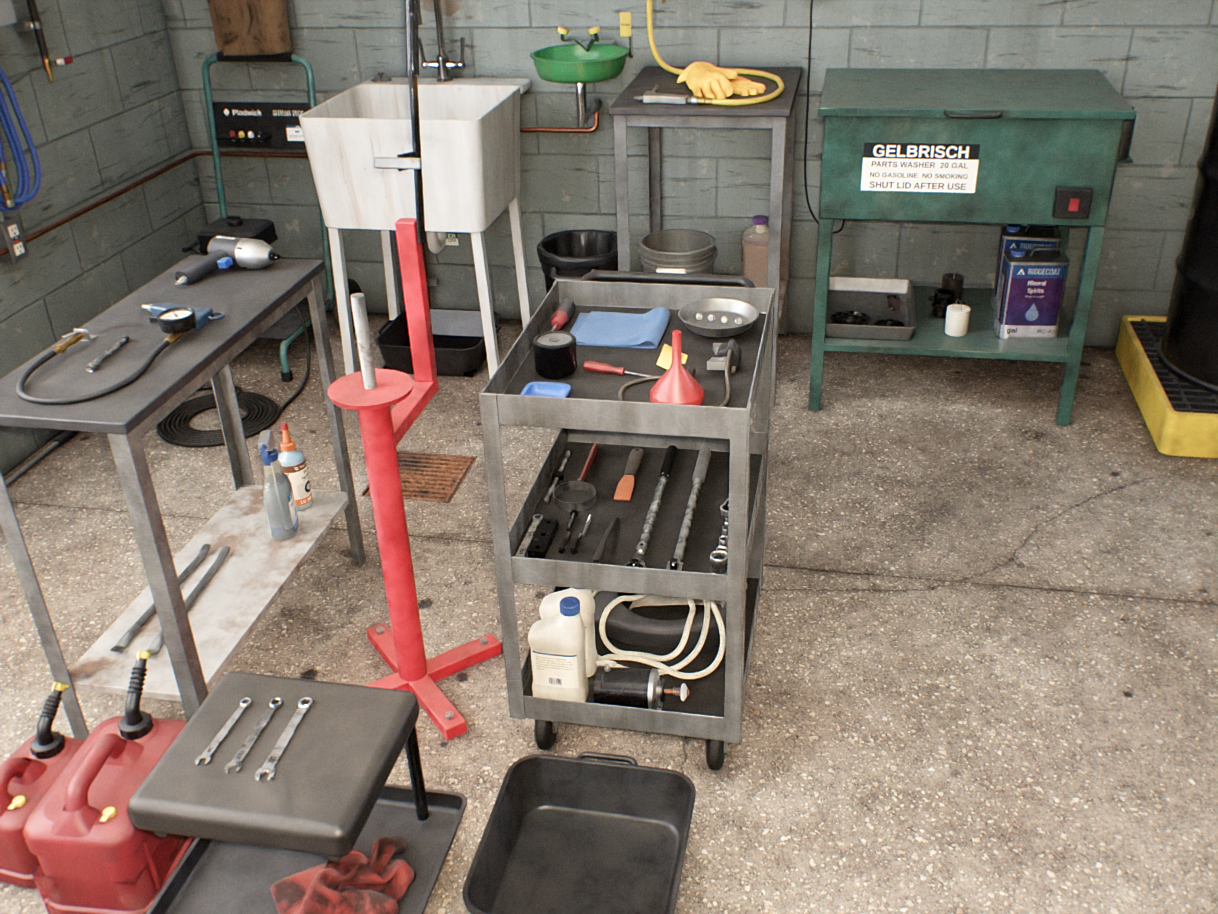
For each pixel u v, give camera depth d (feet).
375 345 13.273
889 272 12.641
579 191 12.885
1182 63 11.079
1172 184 11.628
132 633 7.484
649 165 12.459
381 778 5.525
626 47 12.025
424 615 8.704
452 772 7.253
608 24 11.947
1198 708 7.543
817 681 7.899
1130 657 8.014
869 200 10.345
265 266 7.984
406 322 13.226
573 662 6.977
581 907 6.305
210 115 12.905
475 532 9.701
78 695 8.021
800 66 11.777
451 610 8.749
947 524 9.574
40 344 11.191
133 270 12.582
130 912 6.233
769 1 11.534
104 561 9.496
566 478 7.588
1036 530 9.452
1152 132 11.429
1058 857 6.515
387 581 7.507
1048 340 11.006
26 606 8.973
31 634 8.655
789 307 13.065
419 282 7.433
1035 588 8.754
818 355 11.175
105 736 6.304
